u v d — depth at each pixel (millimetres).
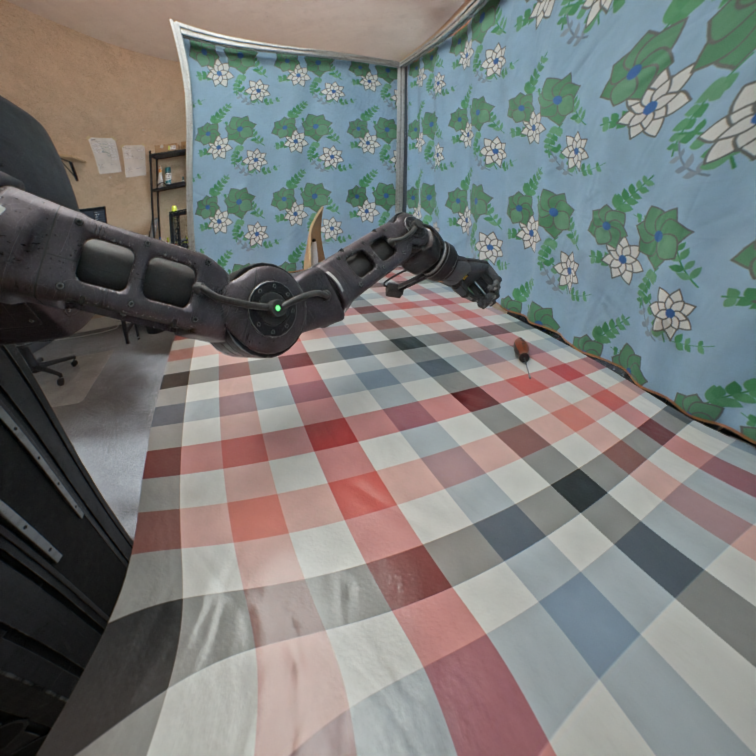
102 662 160
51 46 2034
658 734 145
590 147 484
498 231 815
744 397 352
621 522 254
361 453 371
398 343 637
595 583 204
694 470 303
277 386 493
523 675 156
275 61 834
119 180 2462
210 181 939
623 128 425
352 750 133
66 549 405
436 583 226
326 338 653
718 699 157
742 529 241
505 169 731
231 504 292
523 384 507
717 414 375
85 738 142
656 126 393
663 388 453
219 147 898
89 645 421
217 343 322
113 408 1696
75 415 1579
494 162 751
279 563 239
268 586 217
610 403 451
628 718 147
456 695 149
